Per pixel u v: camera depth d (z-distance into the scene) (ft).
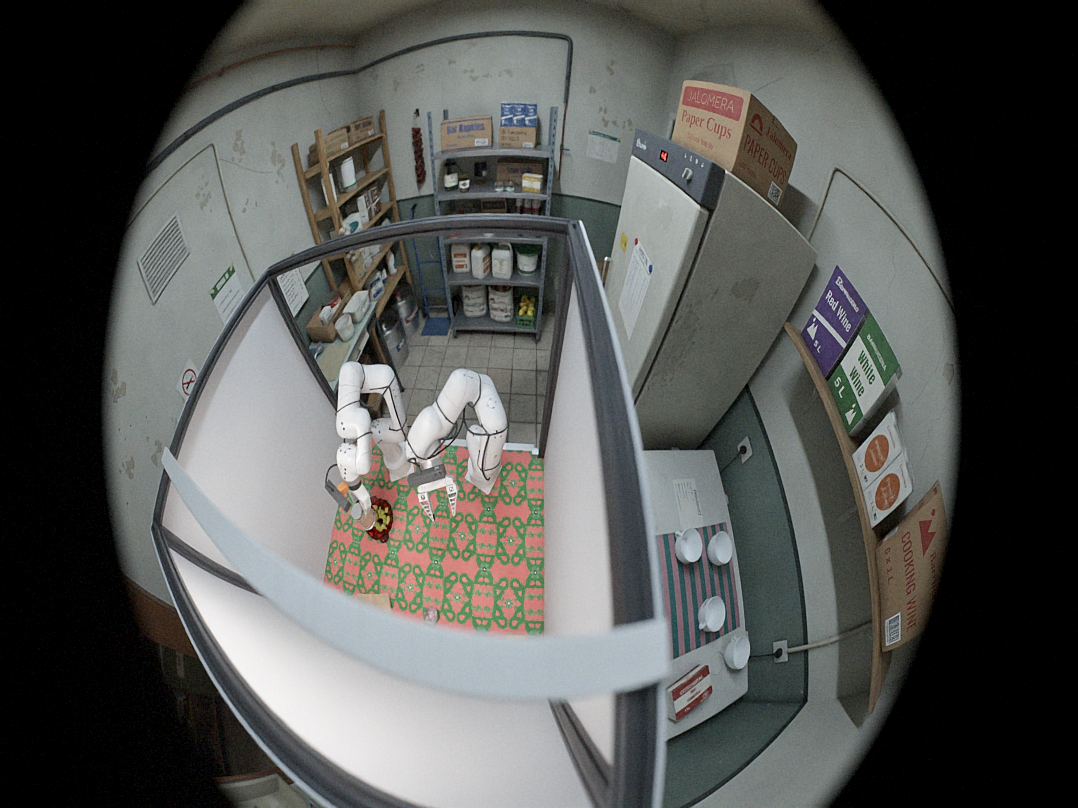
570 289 1.918
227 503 1.065
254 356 1.496
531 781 0.514
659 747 0.314
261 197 2.066
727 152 1.445
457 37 3.147
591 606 1.023
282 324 1.889
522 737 0.872
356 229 4.890
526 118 4.557
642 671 0.391
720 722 1.653
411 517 3.213
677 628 2.387
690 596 2.583
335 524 2.963
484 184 5.918
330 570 2.612
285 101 1.530
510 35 3.322
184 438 0.568
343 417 2.095
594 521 1.115
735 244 1.686
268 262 2.774
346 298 4.831
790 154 1.043
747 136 1.163
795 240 1.389
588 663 0.408
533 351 8.592
